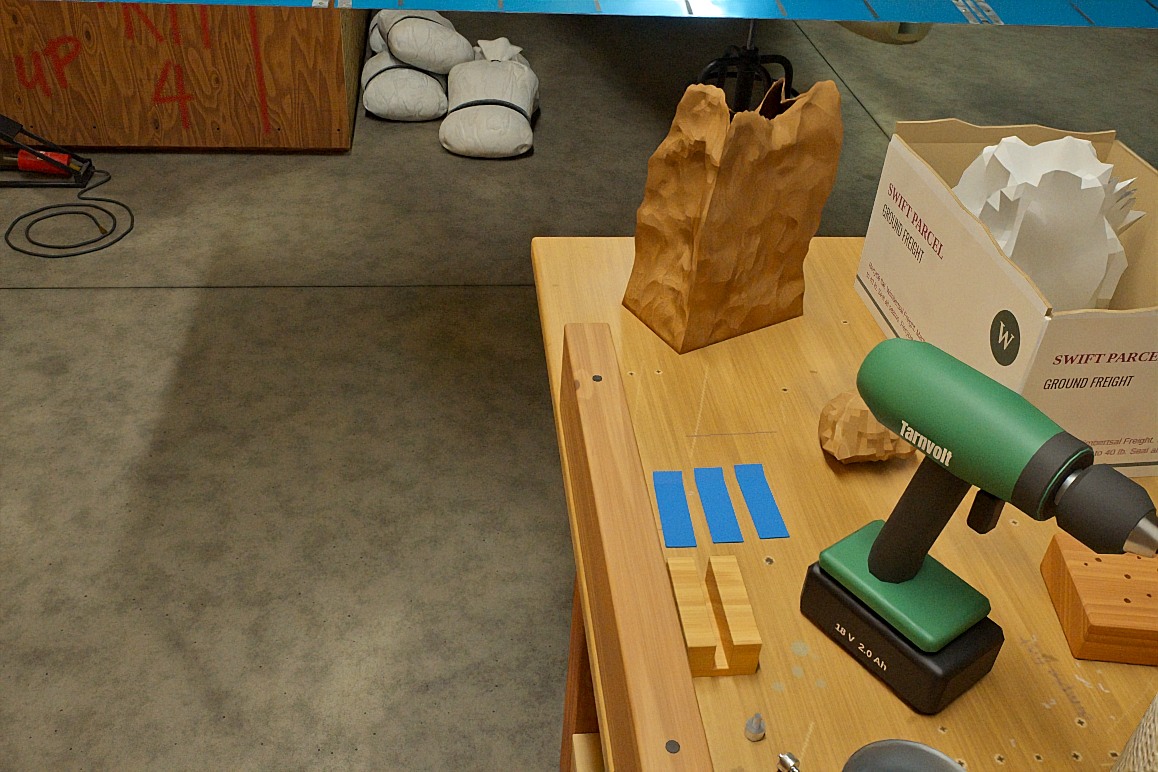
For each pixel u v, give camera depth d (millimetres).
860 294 1121
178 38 3101
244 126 3280
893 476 893
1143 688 730
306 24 3117
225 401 2371
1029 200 966
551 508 2158
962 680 695
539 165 3428
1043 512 590
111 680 1767
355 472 2210
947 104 4065
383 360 2529
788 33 4624
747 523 837
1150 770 541
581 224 3127
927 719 699
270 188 3192
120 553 1992
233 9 3070
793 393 979
